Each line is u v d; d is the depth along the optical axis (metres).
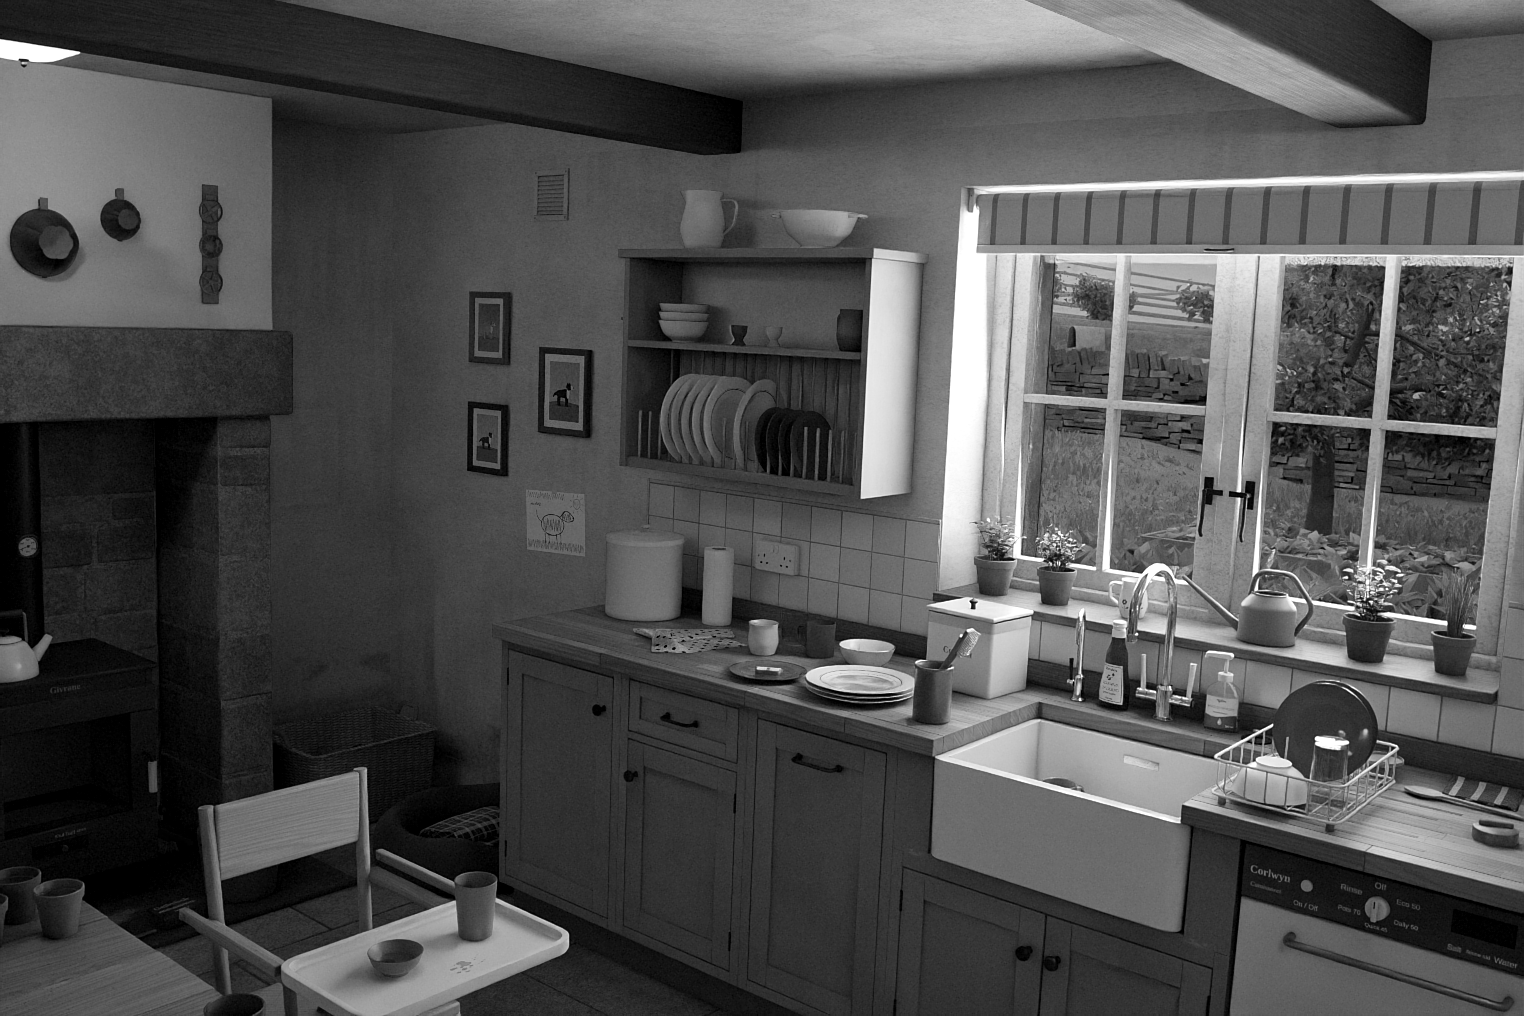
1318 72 2.430
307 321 5.042
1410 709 3.025
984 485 3.918
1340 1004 2.578
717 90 3.949
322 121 4.919
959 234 3.686
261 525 4.533
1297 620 3.392
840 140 3.902
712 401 3.960
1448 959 2.448
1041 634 3.603
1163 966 2.805
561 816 3.981
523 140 4.757
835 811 3.333
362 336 5.225
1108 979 2.895
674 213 4.331
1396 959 2.506
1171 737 3.226
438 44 3.291
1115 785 3.305
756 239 4.126
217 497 4.413
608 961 3.951
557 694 3.952
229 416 4.406
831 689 3.324
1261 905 2.664
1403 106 2.796
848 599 3.997
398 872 4.330
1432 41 2.900
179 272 4.219
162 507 4.646
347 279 5.147
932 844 3.130
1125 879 2.821
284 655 5.126
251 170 4.359
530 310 4.798
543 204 4.703
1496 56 2.824
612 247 4.518
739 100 4.110
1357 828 2.617
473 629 5.133
